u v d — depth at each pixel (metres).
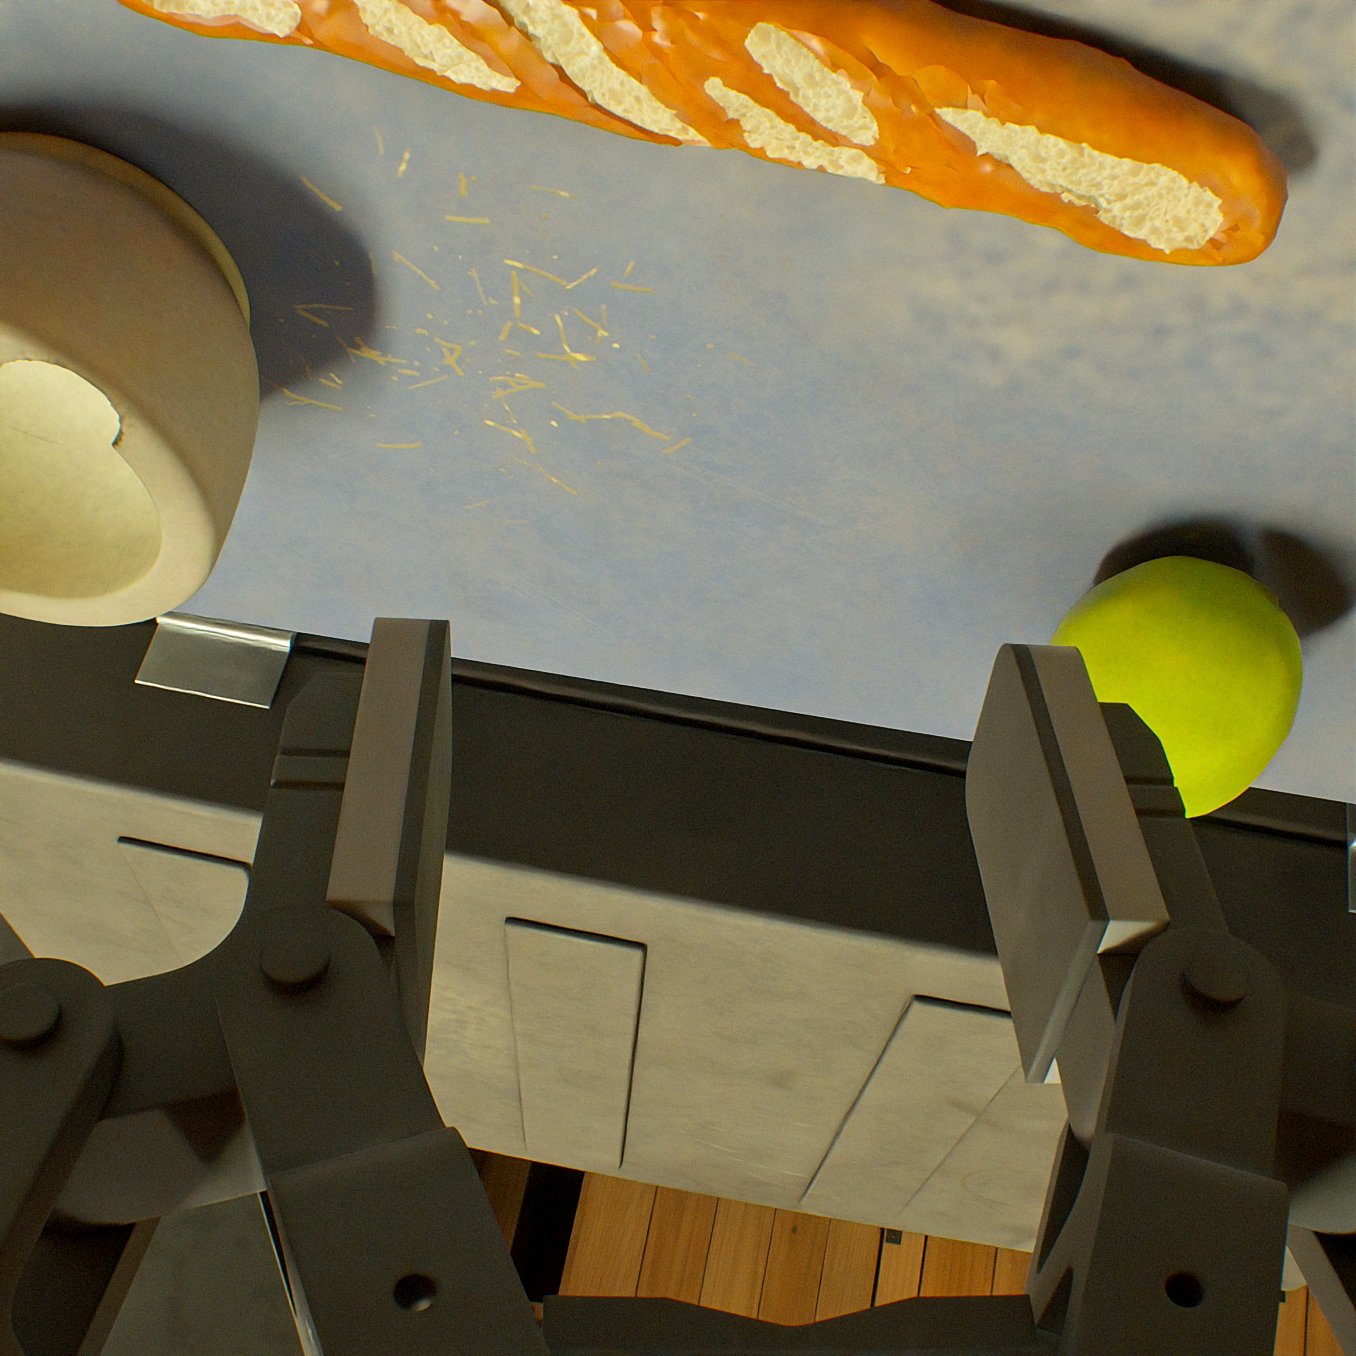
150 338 0.348
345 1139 0.103
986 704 0.158
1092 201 0.304
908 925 0.739
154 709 0.776
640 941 0.781
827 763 0.781
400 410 0.439
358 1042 0.109
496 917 0.790
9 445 0.428
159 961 0.957
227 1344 1.600
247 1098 0.105
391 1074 0.108
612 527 0.467
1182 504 0.412
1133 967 0.126
